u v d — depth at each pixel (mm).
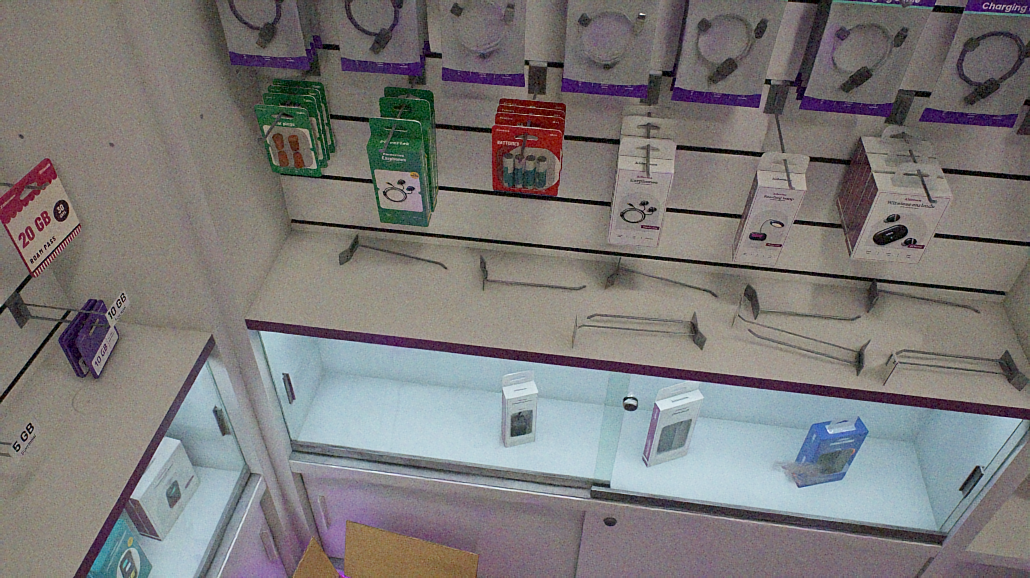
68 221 1012
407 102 1075
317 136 1117
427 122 1084
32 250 959
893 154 1042
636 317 1201
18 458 895
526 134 1026
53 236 990
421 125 1079
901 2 791
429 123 1083
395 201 1119
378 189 1105
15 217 924
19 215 930
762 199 1012
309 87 1108
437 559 1498
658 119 1044
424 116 1087
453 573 1501
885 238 1032
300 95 1074
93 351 1094
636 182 1032
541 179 1066
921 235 1021
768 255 1091
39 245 969
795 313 1226
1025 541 1381
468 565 1485
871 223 1019
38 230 963
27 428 904
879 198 992
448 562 1494
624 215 1082
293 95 1076
